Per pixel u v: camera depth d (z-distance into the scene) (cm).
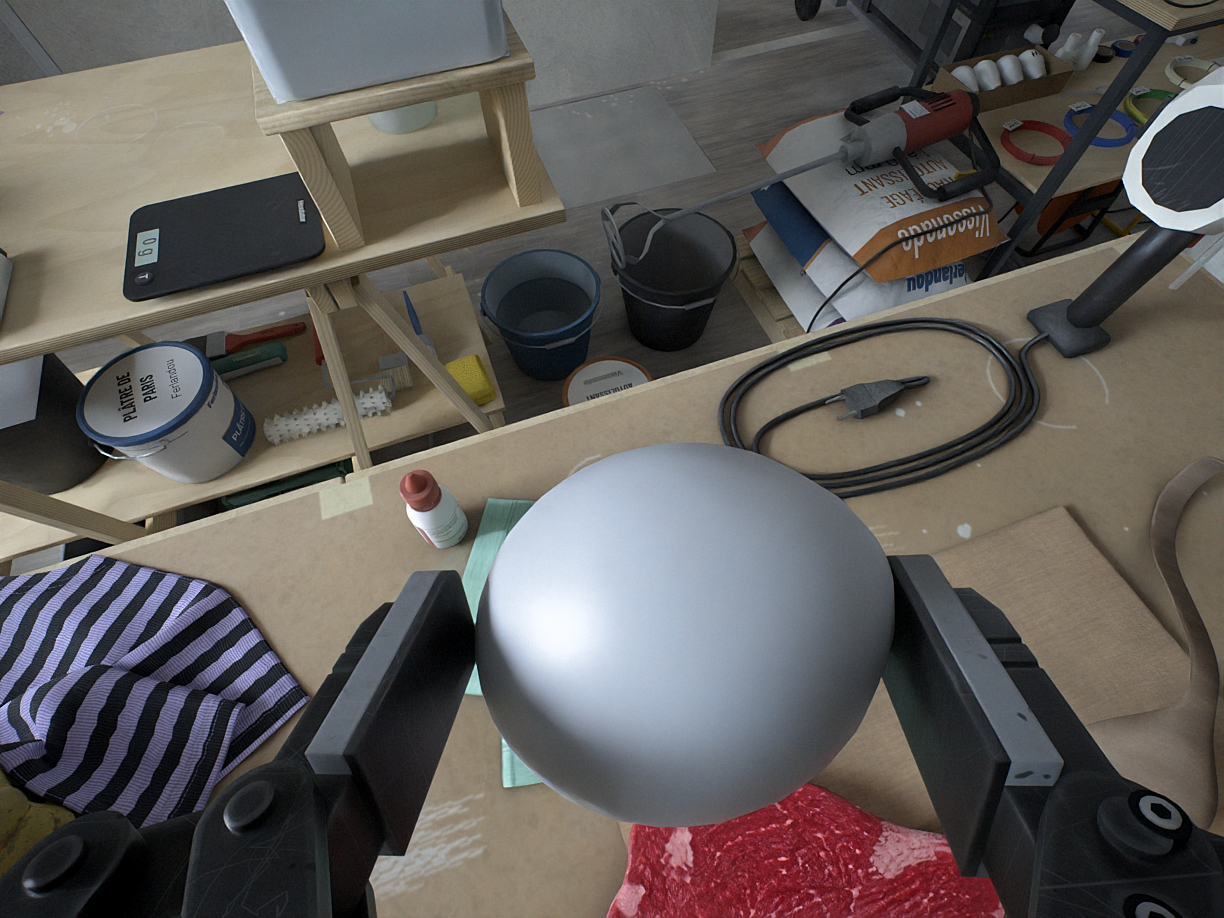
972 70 139.0
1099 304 53.0
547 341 137.1
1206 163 39.5
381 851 8.0
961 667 7.1
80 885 5.9
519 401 152.3
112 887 6.0
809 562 7.5
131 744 39.0
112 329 64.7
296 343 126.7
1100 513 47.6
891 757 38.7
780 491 8.3
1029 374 54.3
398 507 49.3
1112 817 5.2
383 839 7.8
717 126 213.2
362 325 128.9
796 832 35.3
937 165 125.0
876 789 37.8
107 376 100.4
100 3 159.5
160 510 107.0
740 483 8.3
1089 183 125.9
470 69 57.3
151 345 103.7
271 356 121.4
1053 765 6.0
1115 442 51.0
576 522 8.7
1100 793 5.6
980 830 6.6
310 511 49.3
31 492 90.1
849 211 122.0
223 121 83.5
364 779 7.2
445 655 9.7
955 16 188.0
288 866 5.8
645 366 157.3
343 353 124.9
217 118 83.9
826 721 7.6
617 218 188.4
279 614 44.9
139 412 96.4
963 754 6.8
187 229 68.8
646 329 152.5
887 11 215.8
